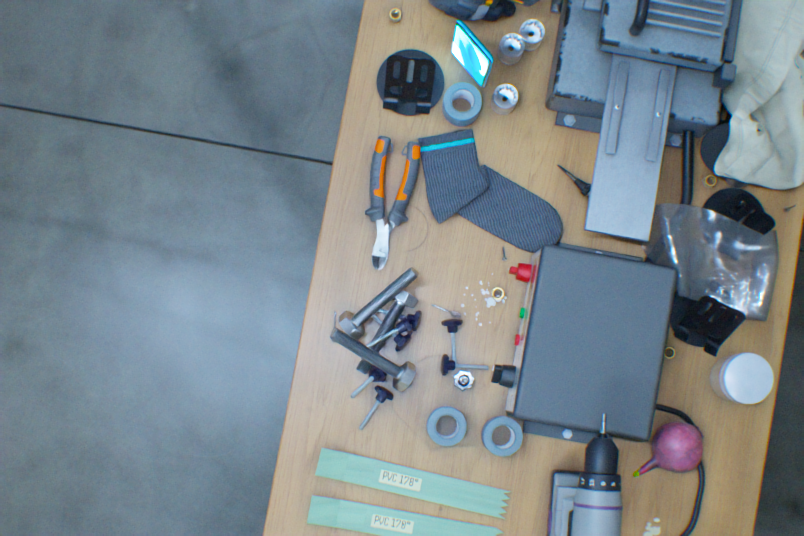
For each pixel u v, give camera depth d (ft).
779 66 5.944
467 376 5.879
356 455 5.887
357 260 5.981
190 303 8.788
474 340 5.950
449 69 6.058
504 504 5.877
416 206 6.003
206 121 8.896
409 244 5.987
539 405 5.500
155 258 8.814
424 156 6.009
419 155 5.948
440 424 5.917
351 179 6.013
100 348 8.761
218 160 8.872
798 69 5.927
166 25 8.954
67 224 8.834
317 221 8.837
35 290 8.795
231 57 8.934
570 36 5.728
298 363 5.940
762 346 5.948
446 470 5.899
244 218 8.838
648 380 5.509
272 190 8.855
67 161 8.871
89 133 8.888
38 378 8.743
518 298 5.966
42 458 8.696
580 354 5.519
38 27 8.953
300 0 8.970
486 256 5.983
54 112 8.903
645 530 5.875
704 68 5.570
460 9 5.898
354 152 6.024
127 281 8.800
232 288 8.797
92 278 8.802
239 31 8.950
